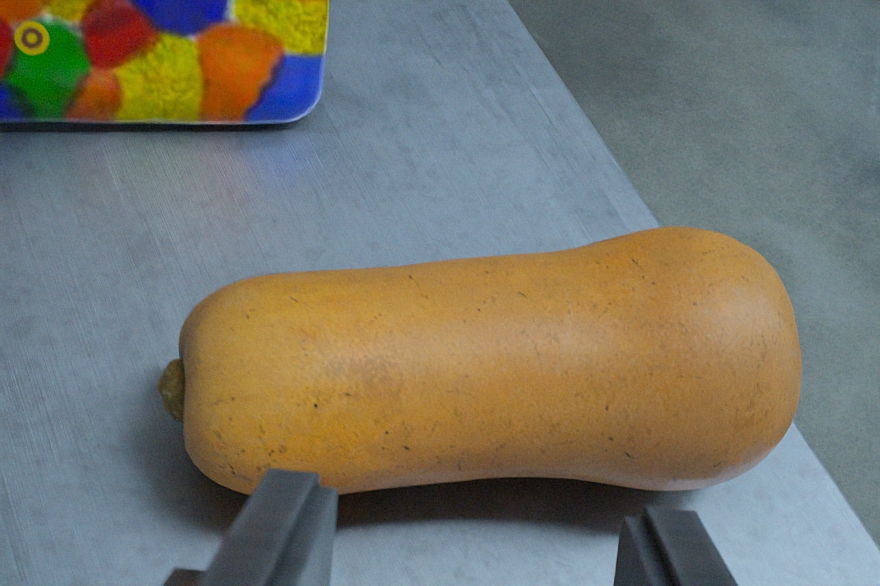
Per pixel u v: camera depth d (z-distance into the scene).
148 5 0.320
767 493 0.299
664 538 0.118
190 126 0.341
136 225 0.317
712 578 0.108
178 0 0.321
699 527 0.122
